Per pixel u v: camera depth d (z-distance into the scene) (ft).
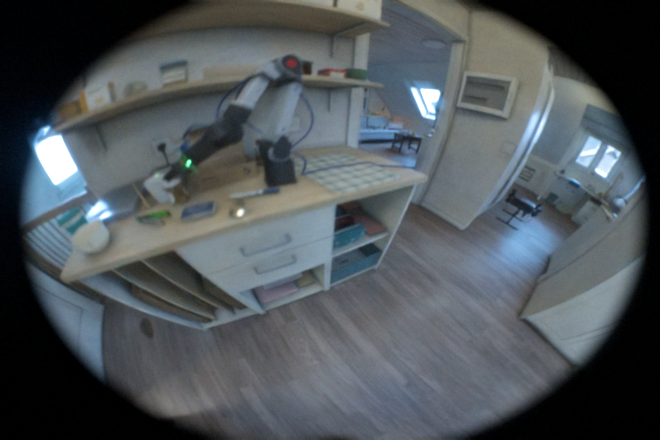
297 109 2.322
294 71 1.005
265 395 1.649
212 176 1.647
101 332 1.635
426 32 3.196
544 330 1.940
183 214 1.244
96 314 1.835
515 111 2.531
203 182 1.631
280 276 2.159
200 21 0.608
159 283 1.673
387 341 2.668
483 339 2.425
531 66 1.456
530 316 2.314
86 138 0.961
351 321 3.047
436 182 5.565
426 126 14.026
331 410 1.484
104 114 0.770
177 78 0.962
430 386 1.768
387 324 2.977
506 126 2.934
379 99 14.279
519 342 2.129
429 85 9.025
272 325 2.886
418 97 11.452
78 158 1.019
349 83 1.686
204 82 1.018
